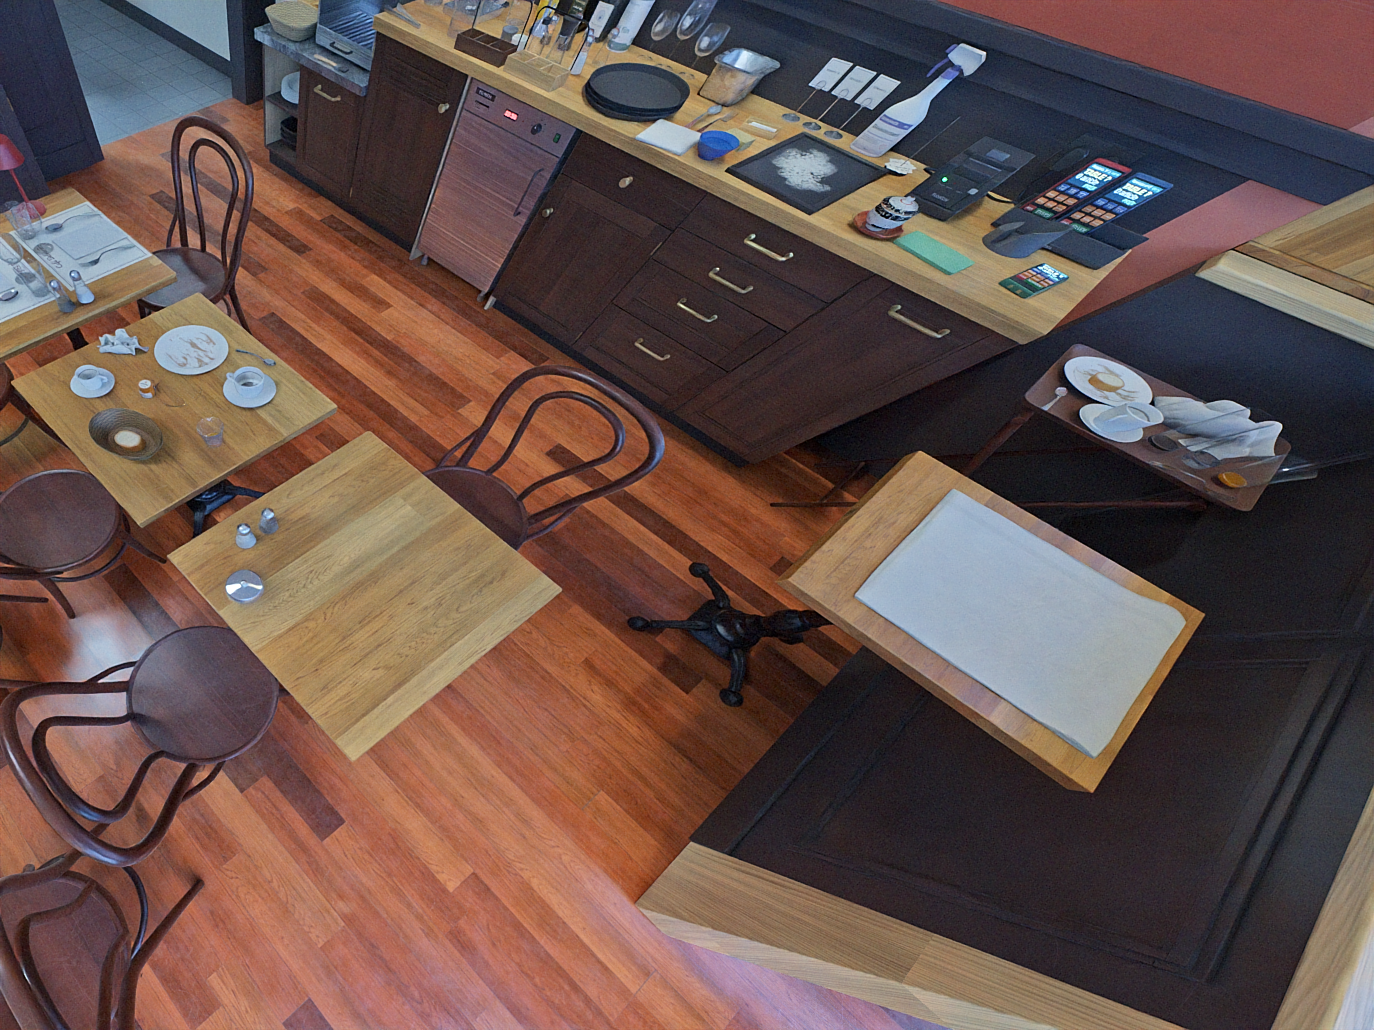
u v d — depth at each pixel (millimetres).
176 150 1678
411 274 2549
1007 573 1096
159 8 3404
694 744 1626
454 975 1376
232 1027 1329
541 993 1361
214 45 3258
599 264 1895
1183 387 1374
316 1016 1339
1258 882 764
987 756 1179
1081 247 1297
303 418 1271
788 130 1566
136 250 1534
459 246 2300
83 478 1527
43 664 1724
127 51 3482
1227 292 1239
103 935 1058
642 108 1537
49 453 2086
